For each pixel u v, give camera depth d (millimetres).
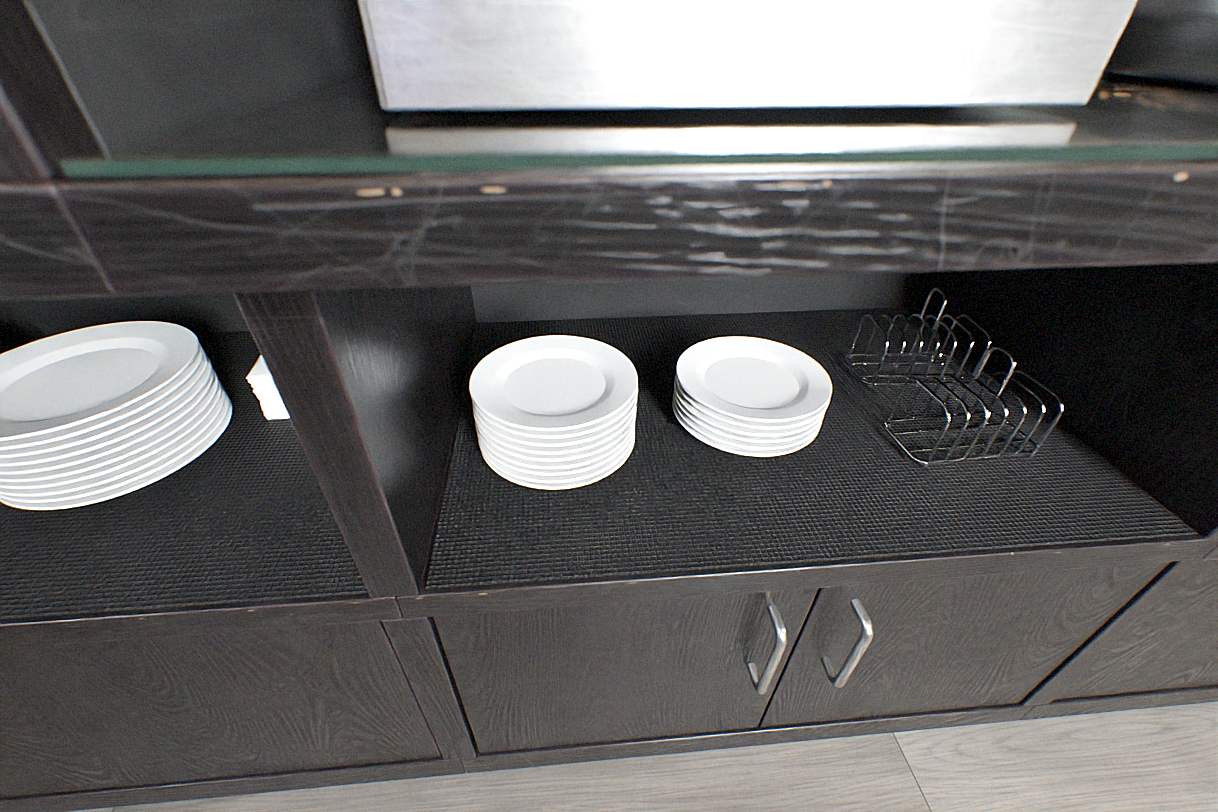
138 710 520
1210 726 867
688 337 782
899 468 560
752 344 643
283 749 600
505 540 482
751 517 505
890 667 605
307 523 497
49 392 506
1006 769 816
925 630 558
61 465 462
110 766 589
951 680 641
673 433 605
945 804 780
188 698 515
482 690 556
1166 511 513
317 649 482
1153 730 862
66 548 472
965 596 523
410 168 154
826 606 512
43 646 444
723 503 519
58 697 494
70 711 511
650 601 480
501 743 641
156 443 504
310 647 479
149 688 498
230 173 150
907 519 504
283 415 621
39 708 503
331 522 498
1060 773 813
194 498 521
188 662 477
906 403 653
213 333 786
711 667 568
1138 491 535
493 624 481
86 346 567
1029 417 631
